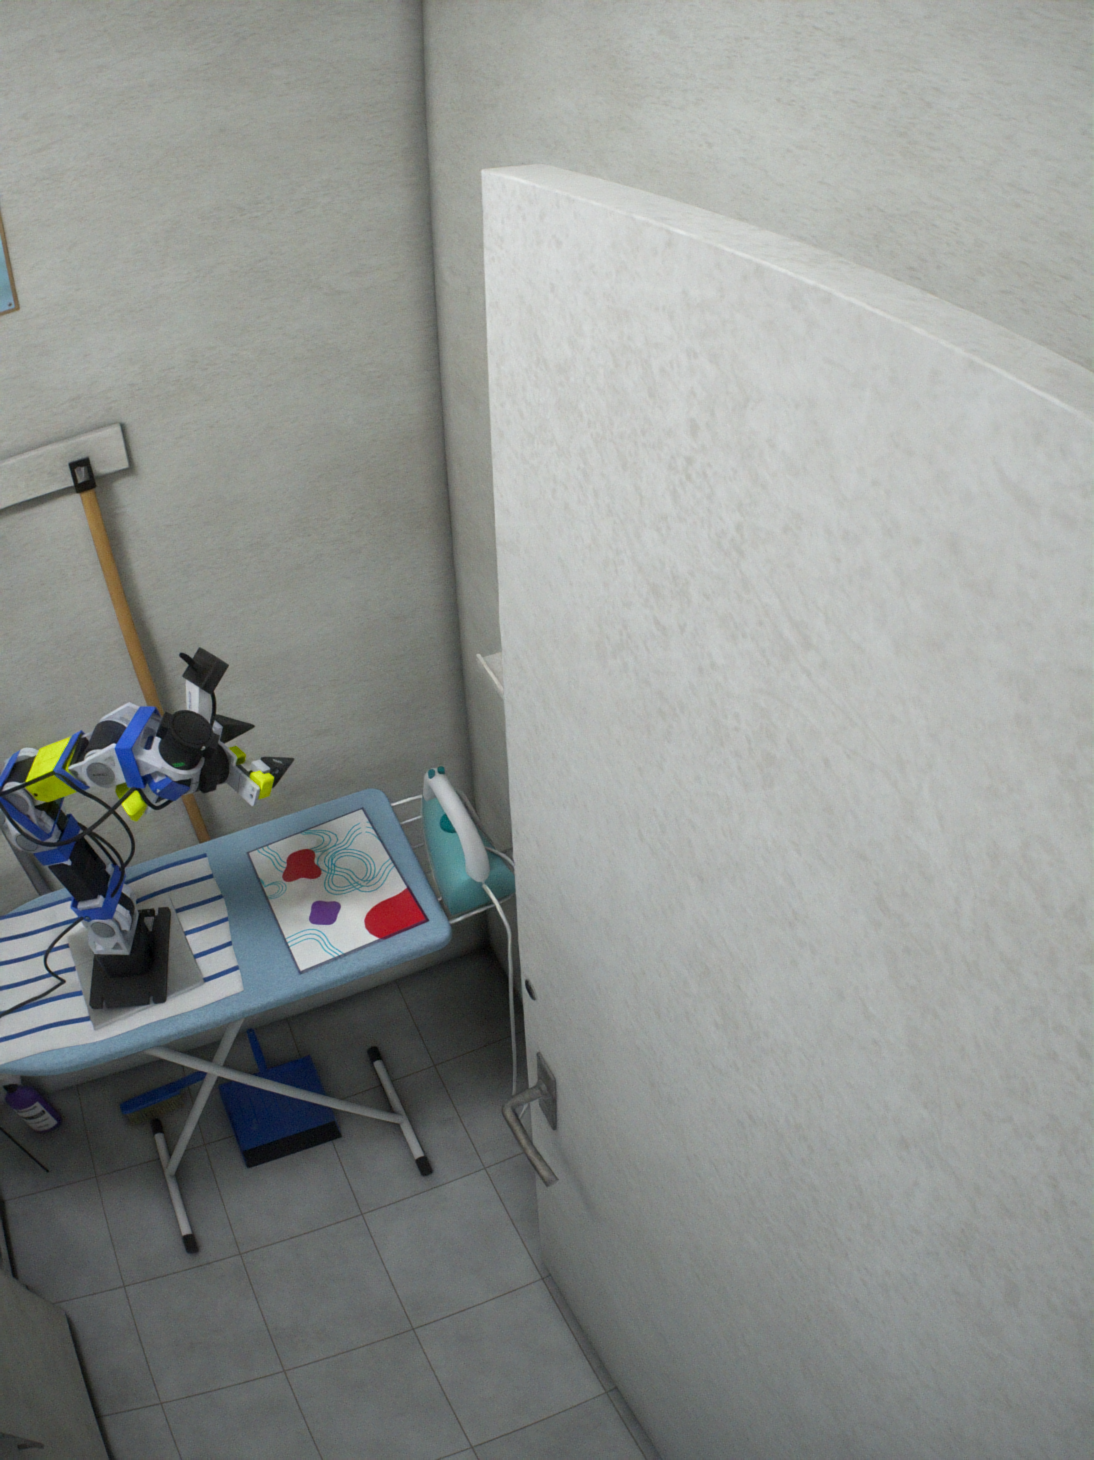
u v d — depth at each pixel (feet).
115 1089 6.753
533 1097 3.458
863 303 0.870
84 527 4.230
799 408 1.025
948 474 0.852
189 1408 4.831
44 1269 5.480
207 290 3.806
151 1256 5.702
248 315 3.979
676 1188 2.418
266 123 3.413
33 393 3.691
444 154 3.665
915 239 1.647
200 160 3.391
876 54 1.492
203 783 3.611
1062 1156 0.942
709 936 1.717
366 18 3.260
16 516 4.007
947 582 0.905
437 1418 4.953
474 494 4.712
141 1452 4.507
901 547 0.952
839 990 1.343
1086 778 0.802
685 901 1.769
